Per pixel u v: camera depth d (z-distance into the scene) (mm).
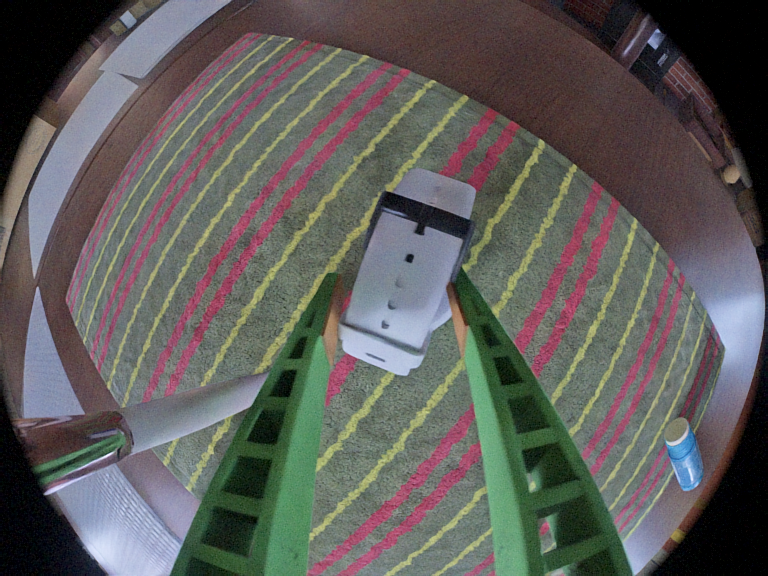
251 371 147
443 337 141
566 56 160
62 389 168
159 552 137
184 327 154
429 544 128
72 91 270
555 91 156
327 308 82
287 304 150
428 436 136
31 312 185
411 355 78
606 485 120
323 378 71
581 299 137
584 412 129
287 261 152
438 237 73
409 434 137
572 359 134
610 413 127
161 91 193
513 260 142
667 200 140
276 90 169
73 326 172
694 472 87
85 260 173
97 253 171
